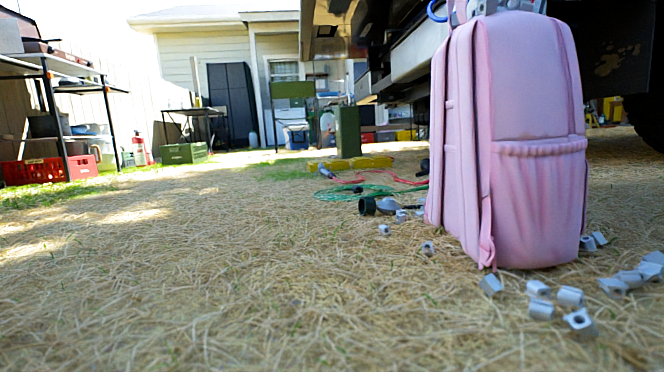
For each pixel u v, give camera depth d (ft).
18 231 2.999
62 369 1.114
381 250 1.987
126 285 1.652
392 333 1.176
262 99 27.655
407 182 4.088
